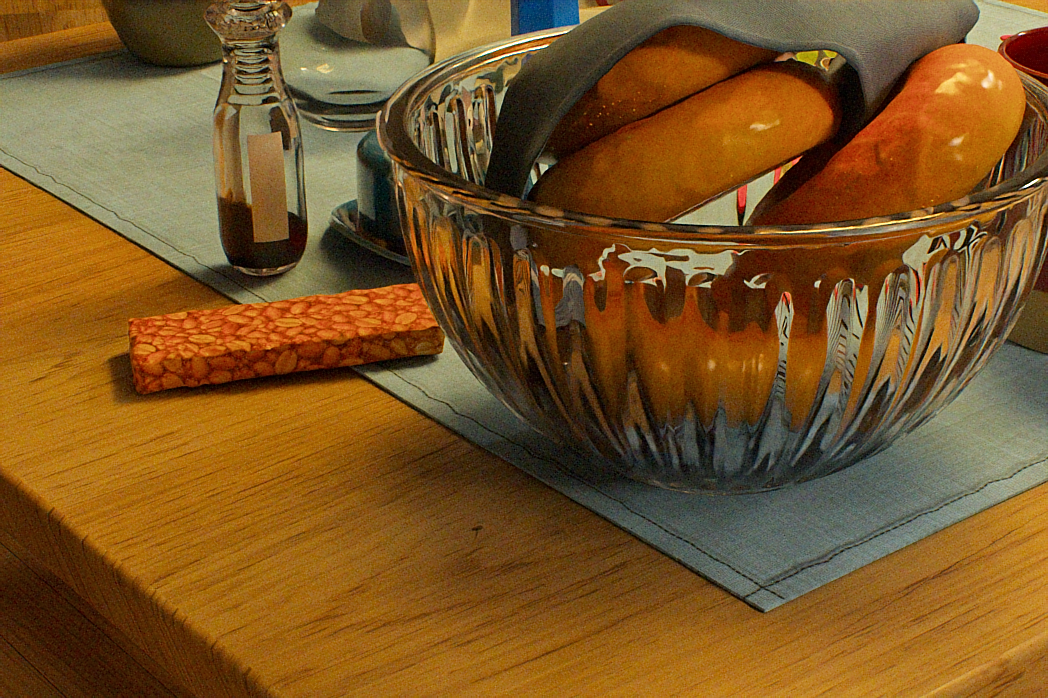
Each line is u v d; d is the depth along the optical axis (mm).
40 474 733
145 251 922
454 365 808
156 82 1142
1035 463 730
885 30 696
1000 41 1196
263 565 675
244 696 621
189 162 1023
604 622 642
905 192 661
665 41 686
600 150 682
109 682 1873
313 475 731
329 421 769
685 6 681
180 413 776
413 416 772
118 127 1073
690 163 669
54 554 712
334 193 982
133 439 757
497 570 671
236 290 877
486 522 699
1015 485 716
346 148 1039
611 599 654
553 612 647
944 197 664
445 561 676
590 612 647
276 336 800
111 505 712
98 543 689
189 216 956
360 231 918
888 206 662
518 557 678
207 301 871
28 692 1860
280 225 874
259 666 622
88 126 1075
